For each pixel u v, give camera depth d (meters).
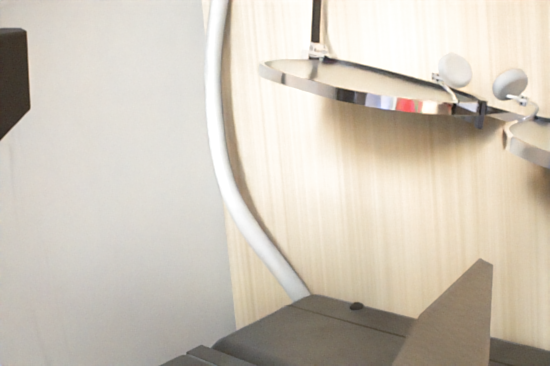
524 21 0.186
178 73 0.276
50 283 0.248
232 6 0.263
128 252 0.267
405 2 0.211
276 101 0.256
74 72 0.248
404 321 0.216
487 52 0.196
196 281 0.288
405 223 0.227
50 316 0.249
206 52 0.262
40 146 0.242
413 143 0.219
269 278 0.276
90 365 0.260
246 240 0.261
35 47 0.238
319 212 0.252
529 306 0.201
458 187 0.210
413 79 0.211
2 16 0.230
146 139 0.269
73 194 0.252
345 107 0.235
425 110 0.177
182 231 0.282
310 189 0.253
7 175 0.236
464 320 0.067
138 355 0.273
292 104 0.251
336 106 0.237
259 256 0.259
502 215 0.202
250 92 0.265
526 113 0.191
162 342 0.280
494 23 0.193
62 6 0.244
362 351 0.202
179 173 0.280
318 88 0.178
